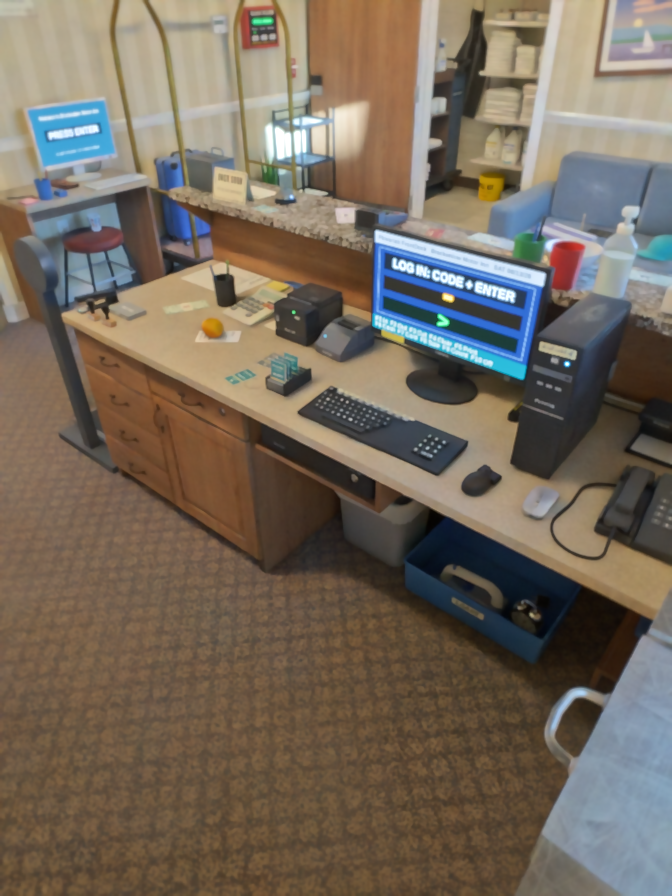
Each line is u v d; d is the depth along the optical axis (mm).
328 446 1552
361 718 1780
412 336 1743
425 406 1696
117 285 4268
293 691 1848
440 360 1773
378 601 2114
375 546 2232
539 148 4241
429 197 6071
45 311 2367
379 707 1806
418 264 1616
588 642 1981
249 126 4687
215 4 4111
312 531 2361
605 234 3827
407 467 1483
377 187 5062
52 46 3464
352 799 1605
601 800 614
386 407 1654
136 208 3964
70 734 1749
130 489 2589
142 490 2584
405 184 4924
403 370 1855
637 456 1513
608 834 590
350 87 4757
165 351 1957
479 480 1399
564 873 553
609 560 1243
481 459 1507
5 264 3705
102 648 1972
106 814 1582
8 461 2745
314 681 1874
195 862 1495
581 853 577
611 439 1570
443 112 5575
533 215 3983
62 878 1472
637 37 3607
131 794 1619
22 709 1810
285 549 2258
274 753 1701
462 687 1856
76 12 3494
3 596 2142
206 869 1483
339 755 1696
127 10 3699
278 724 1767
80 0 3487
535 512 1333
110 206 4073
